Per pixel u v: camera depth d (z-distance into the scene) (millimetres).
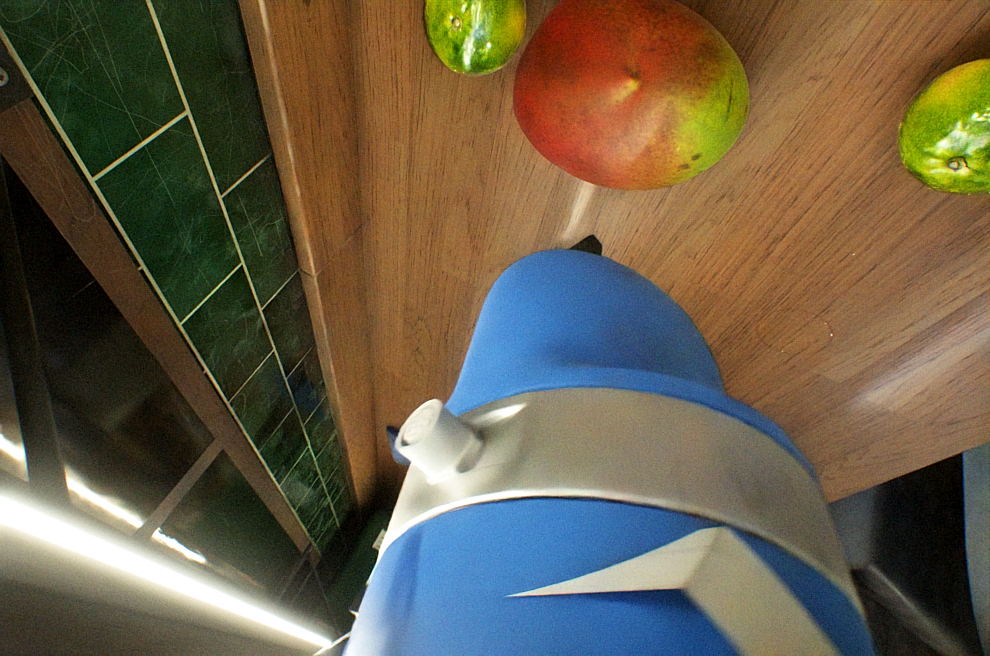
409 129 474
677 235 430
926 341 400
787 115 329
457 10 317
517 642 56
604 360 96
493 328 111
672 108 245
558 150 297
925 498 1140
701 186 389
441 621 62
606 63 257
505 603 60
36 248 290
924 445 477
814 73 307
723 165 370
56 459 153
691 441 75
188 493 563
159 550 561
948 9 262
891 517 1048
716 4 304
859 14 279
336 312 653
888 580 1006
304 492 938
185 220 383
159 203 355
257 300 518
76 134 283
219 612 166
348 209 560
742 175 370
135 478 466
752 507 69
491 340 107
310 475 925
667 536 63
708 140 256
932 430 460
